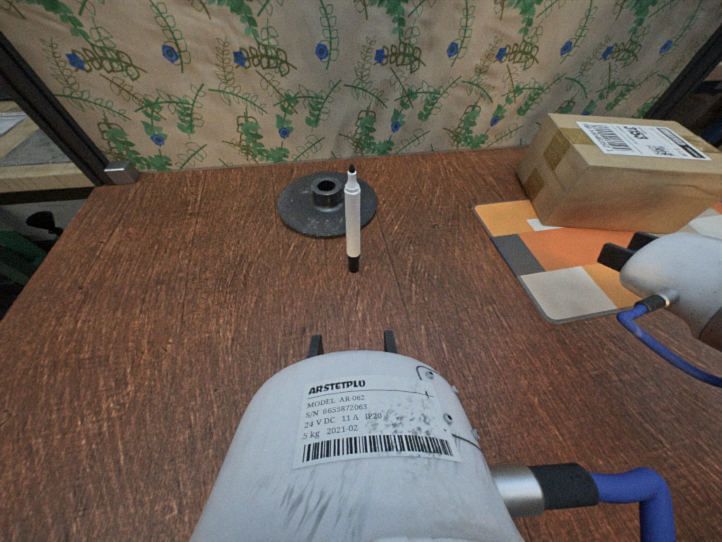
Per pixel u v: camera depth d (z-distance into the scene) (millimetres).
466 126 493
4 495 199
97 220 379
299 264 343
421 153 521
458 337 289
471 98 453
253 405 76
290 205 400
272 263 342
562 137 364
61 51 317
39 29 300
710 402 256
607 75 466
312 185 387
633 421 244
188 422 232
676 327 305
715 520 204
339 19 341
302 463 53
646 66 466
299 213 390
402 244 370
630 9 393
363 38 361
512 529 50
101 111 371
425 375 79
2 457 213
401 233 384
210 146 435
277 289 318
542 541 194
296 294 315
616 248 215
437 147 517
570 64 439
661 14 406
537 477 67
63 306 295
